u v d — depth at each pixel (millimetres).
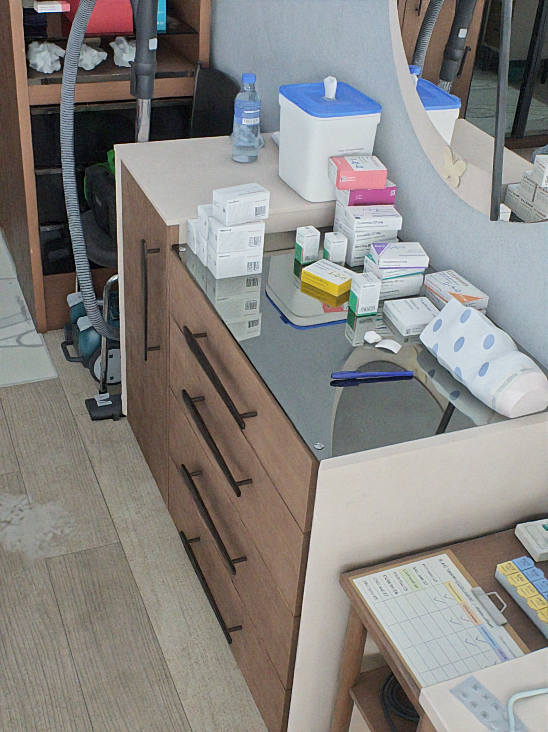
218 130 2804
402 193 1984
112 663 2069
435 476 1437
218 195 1735
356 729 1752
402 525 1471
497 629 1363
